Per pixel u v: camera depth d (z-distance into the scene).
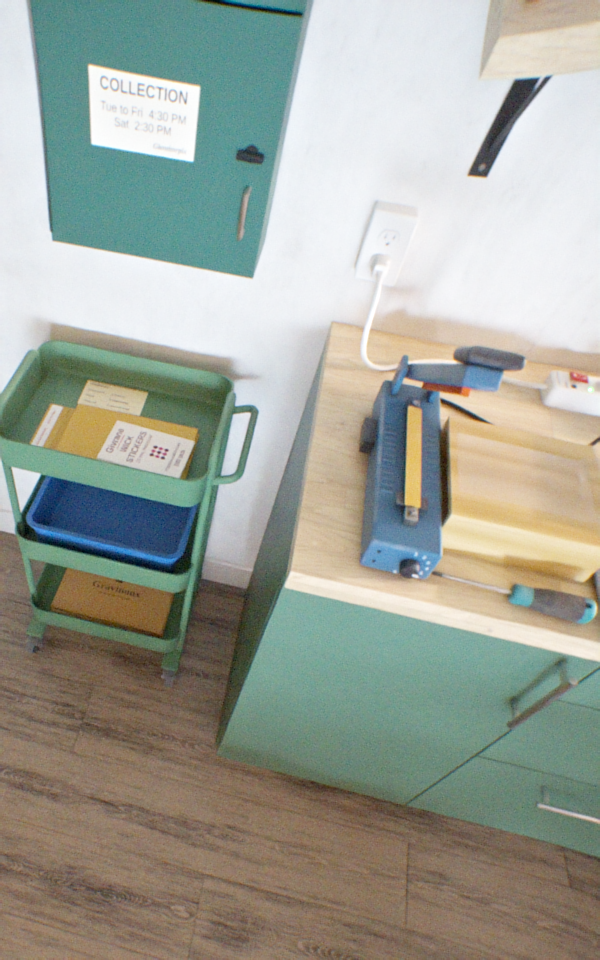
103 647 1.746
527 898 1.440
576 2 0.691
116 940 1.340
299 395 1.311
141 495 1.130
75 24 0.803
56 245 1.177
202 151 0.869
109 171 0.919
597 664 0.854
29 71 0.967
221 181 0.894
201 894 1.403
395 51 0.857
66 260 1.197
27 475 1.735
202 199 0.920
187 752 1.589
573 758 1.079
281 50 0.770
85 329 1.310
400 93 0.883
